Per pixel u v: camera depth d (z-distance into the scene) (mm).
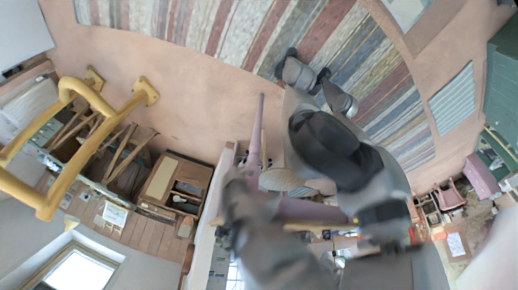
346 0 337
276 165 1474
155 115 1039
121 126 1200
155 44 565
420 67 435
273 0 403
